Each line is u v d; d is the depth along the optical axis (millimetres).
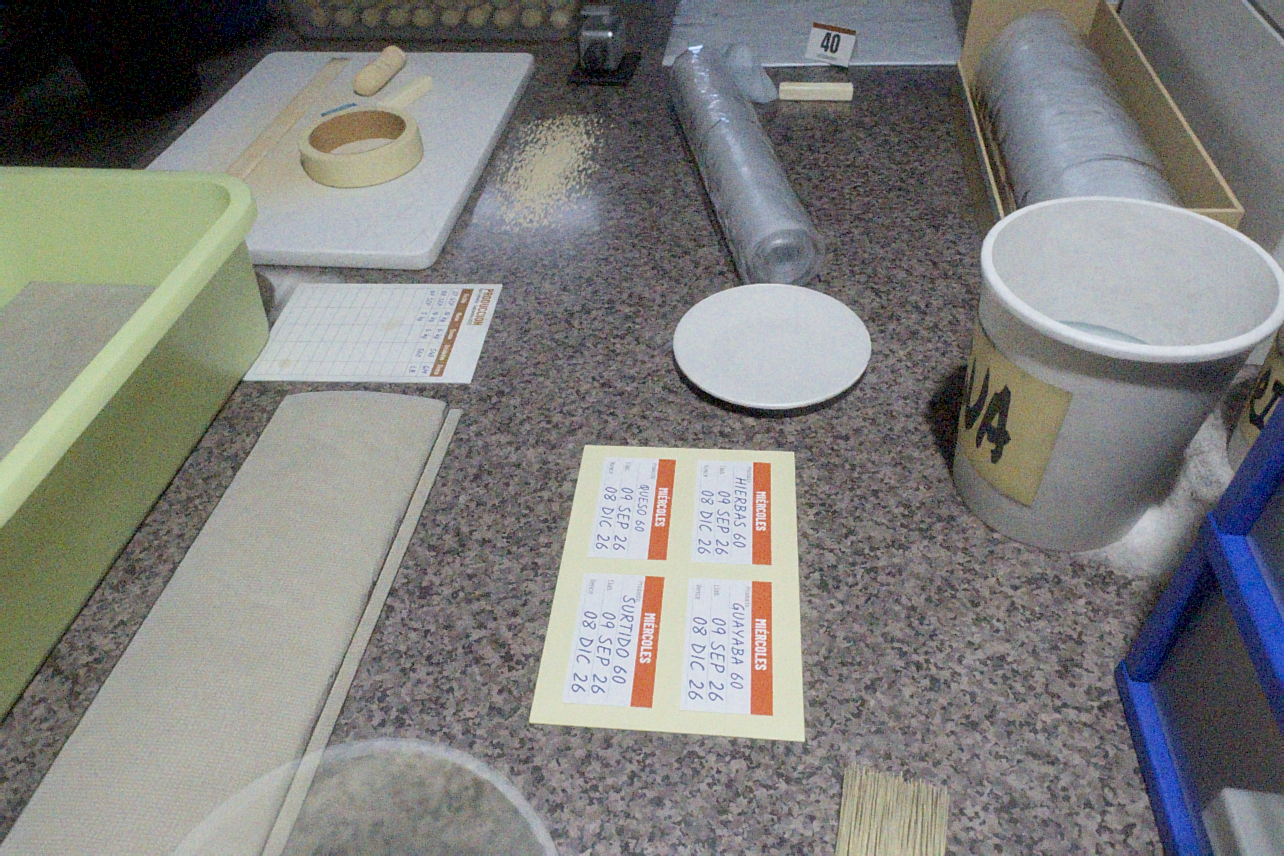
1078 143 577
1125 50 658
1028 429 394
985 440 423
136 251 590
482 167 747
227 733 381
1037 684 389
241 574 442
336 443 504
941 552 442
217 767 371
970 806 354
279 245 655
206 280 488
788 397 516
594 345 576
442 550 461
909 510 463
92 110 3283
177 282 470
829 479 481
